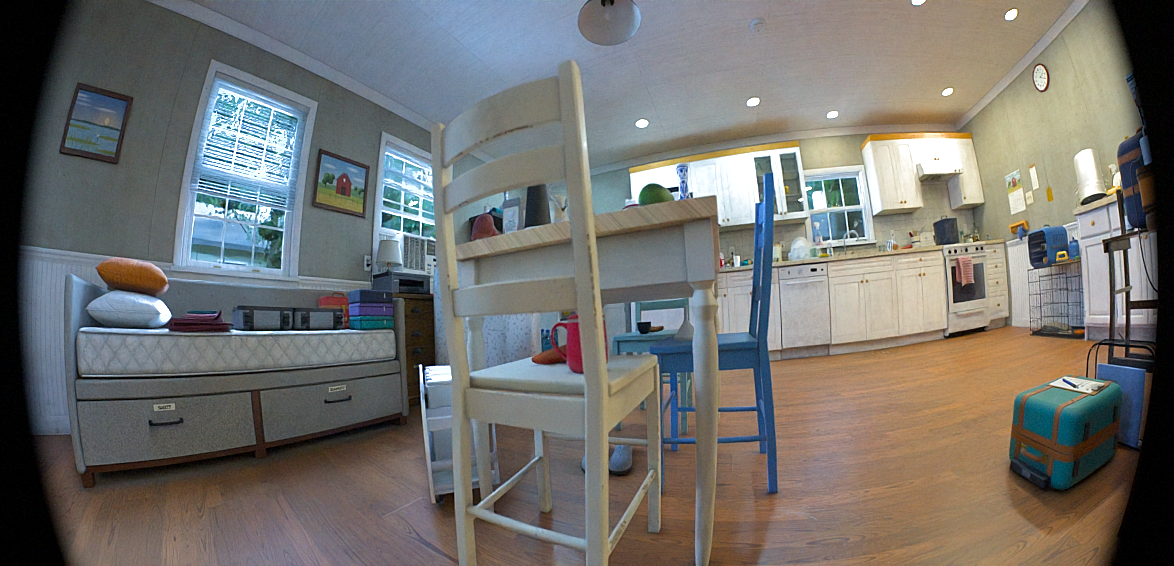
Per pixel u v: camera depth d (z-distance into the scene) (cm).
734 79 278.9
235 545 44.5
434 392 113.9
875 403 137.9
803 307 308.1
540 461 98.4
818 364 266.0
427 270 303.6
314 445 127.9
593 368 53.5
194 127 100.6
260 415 98.9
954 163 231.4
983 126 192.7
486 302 59.1
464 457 64.1
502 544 80.4
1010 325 174.3
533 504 103.4
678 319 350.0
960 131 242.3
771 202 96.8
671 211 70.2
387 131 270.3
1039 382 60.9
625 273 78.2
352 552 63.9
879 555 47.2
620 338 177.2
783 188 346.5
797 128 353.5
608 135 391.4
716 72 271.7
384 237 275.6
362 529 75.3
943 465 63.0
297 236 186.5
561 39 233.7
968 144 224.7
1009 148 153.2
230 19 107.7
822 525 66.9
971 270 201.5
